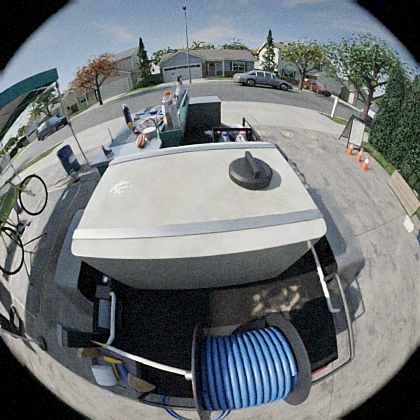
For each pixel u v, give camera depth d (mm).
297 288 619
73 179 2088
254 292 633
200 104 1633
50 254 1193
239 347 269
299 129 3185
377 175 2082
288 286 633
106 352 383
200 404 116
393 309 548
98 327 473
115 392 354
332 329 433
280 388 139
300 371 160
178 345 474
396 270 841
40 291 832
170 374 366
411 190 1194
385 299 692
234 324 540
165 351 448
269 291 629
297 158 2270
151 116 1212
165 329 523
